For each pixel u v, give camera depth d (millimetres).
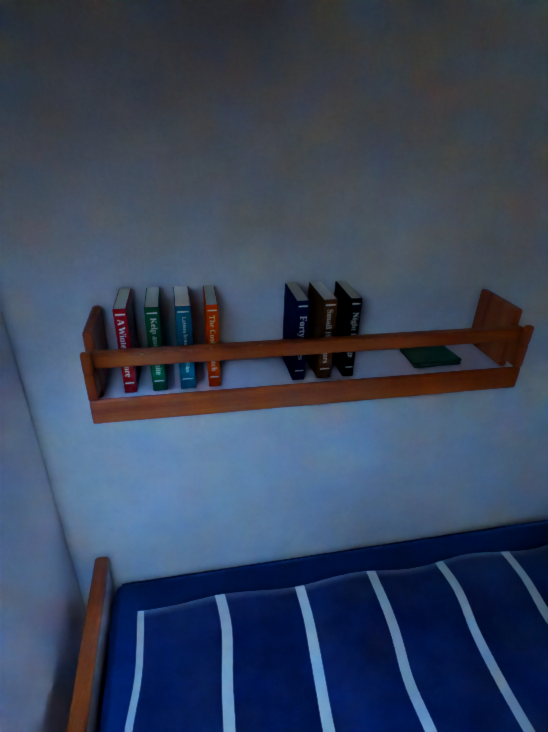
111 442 1110
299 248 966
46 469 1112
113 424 1087
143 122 799
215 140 835
